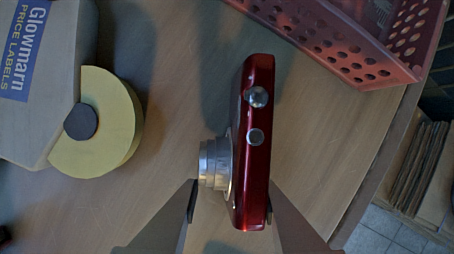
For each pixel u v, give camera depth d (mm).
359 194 200
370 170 202
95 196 176
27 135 139
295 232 111
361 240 1202
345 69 193
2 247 146
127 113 151
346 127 197
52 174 171
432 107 1027
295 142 192
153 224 114
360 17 195
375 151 201
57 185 172
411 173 856
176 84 182
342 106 197
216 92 185
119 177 178
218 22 184
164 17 179
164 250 98
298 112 192
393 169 925
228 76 186
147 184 180
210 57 184
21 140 139
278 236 110
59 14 140
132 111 151
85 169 148
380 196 920
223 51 185
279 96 190
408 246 1245
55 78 141
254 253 190
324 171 196
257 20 182
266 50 189
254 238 190
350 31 128
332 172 197
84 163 148
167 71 181
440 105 967
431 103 1001
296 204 193
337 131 196
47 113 141
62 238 172
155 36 179
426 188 764
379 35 197
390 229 1224
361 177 200
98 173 149
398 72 133
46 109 141
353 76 176
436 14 134
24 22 137
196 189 152
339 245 199
